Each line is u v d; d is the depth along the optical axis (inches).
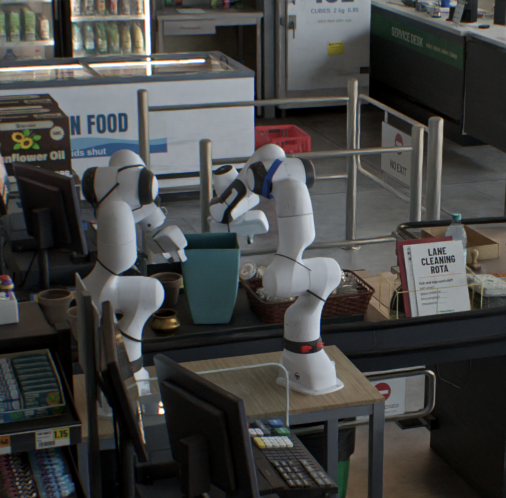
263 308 190.67
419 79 468.47
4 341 123.85
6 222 211.46
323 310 193.39
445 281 197.23
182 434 132.34
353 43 475.68
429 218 293.47
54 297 191.48
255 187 172.33
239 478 128.52
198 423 128.90
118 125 361.61
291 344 174.23
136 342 166.31
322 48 471.90
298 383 174.48
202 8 469.80
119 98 359.47
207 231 270.16
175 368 130.65
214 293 189.01
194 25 457.25
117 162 163.31
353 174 334.68
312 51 470.85
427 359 196.77
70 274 204.61
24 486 120.00
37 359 123.65
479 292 201.25
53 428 116.44
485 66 424.86
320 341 175.56
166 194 374.35
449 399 225.03
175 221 358.26
